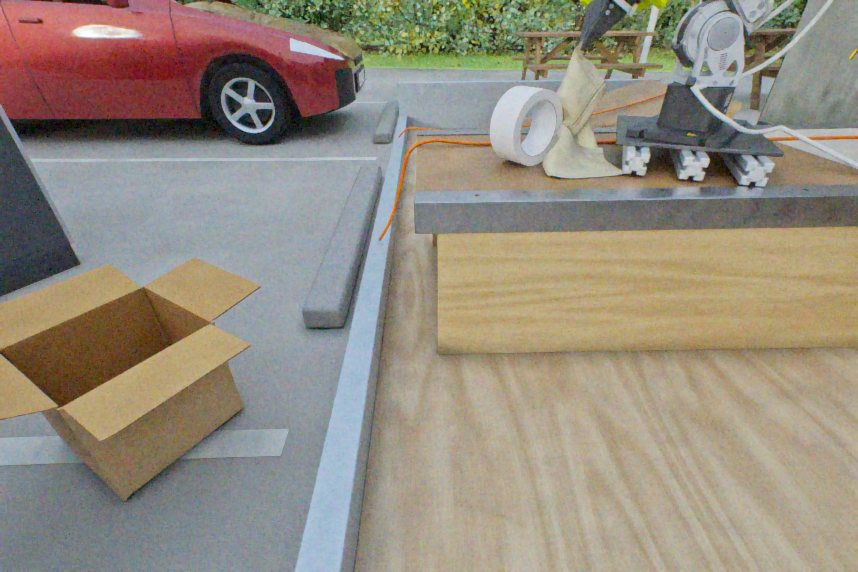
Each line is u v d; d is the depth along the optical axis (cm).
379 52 1064.0
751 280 58.9
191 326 106.1
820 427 53.5
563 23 1057.0
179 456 101.3
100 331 106.2
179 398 96.5
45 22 300.1
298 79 326.5
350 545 38.3
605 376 61.0
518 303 60.0
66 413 77.9
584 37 58.6
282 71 322.5
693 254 56.4
